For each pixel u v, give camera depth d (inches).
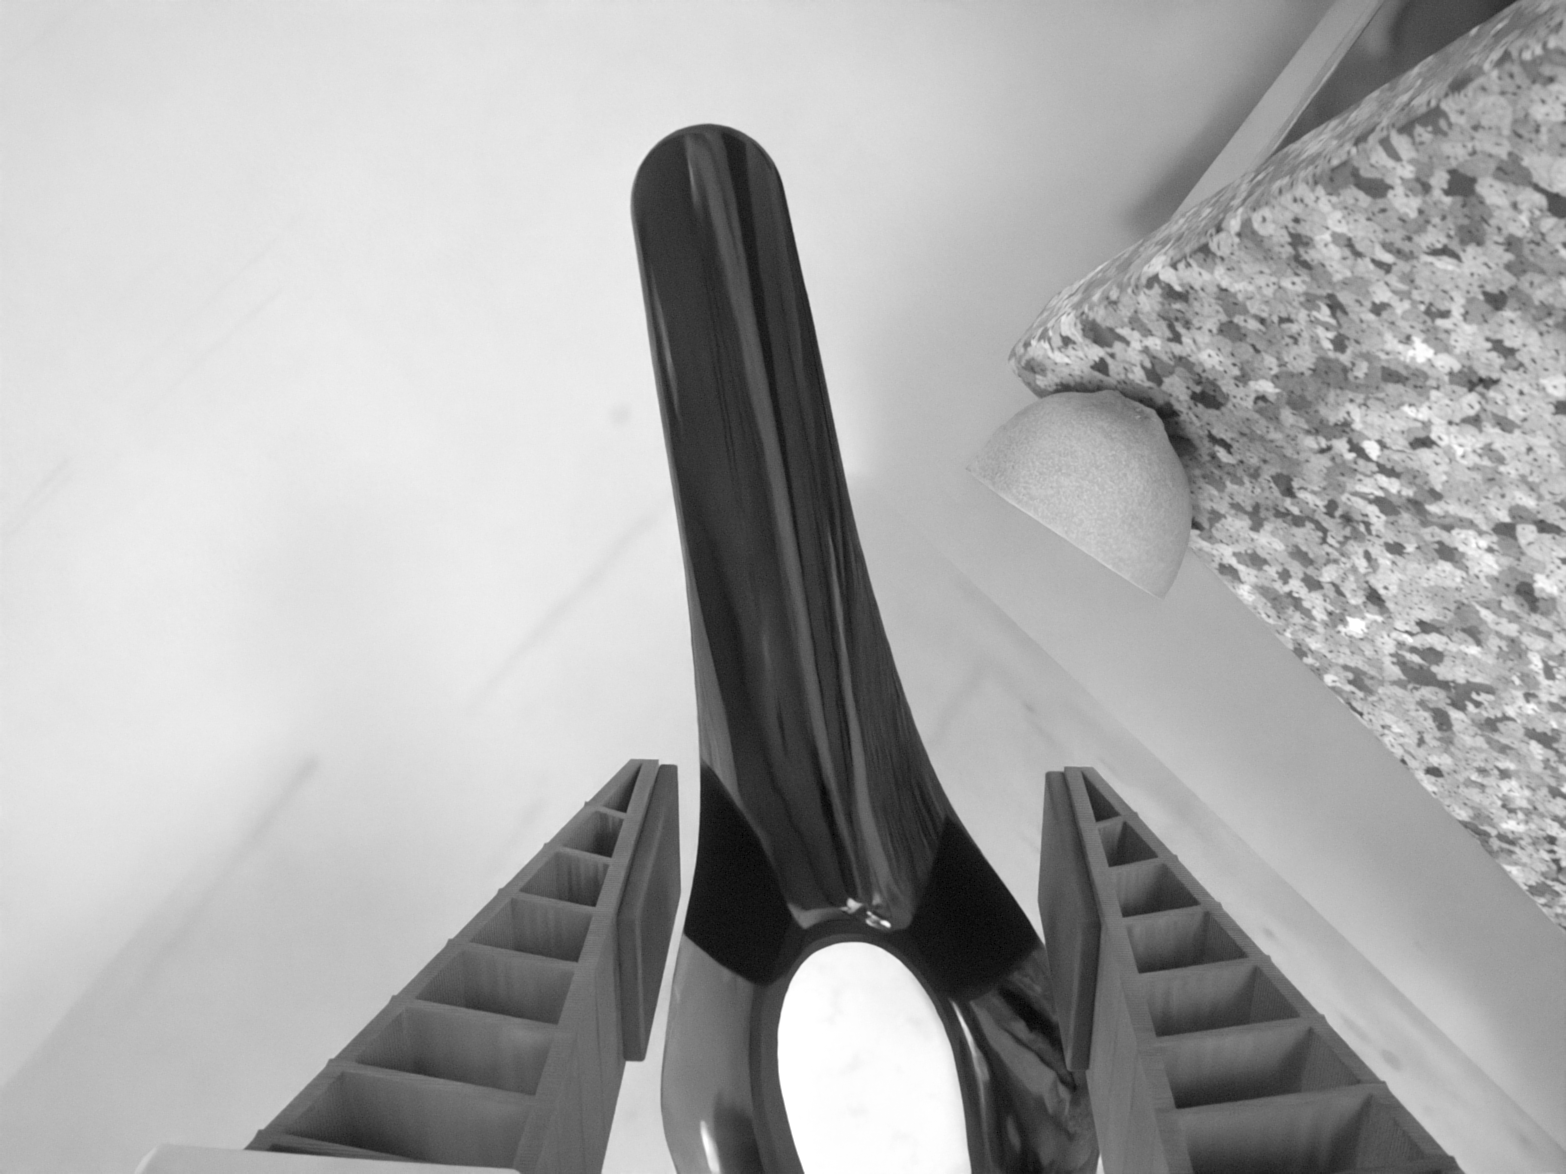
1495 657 15.34
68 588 16.03
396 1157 4.26
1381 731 17.57
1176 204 22.28
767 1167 6.45
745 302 6.99
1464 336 12.55
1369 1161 4.56
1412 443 13.86
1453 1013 21.53
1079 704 20.18
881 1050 6.28
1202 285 14.03
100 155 16.94
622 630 18.18
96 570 16.17
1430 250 12.11
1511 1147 21.52
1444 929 21.72
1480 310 12.24
